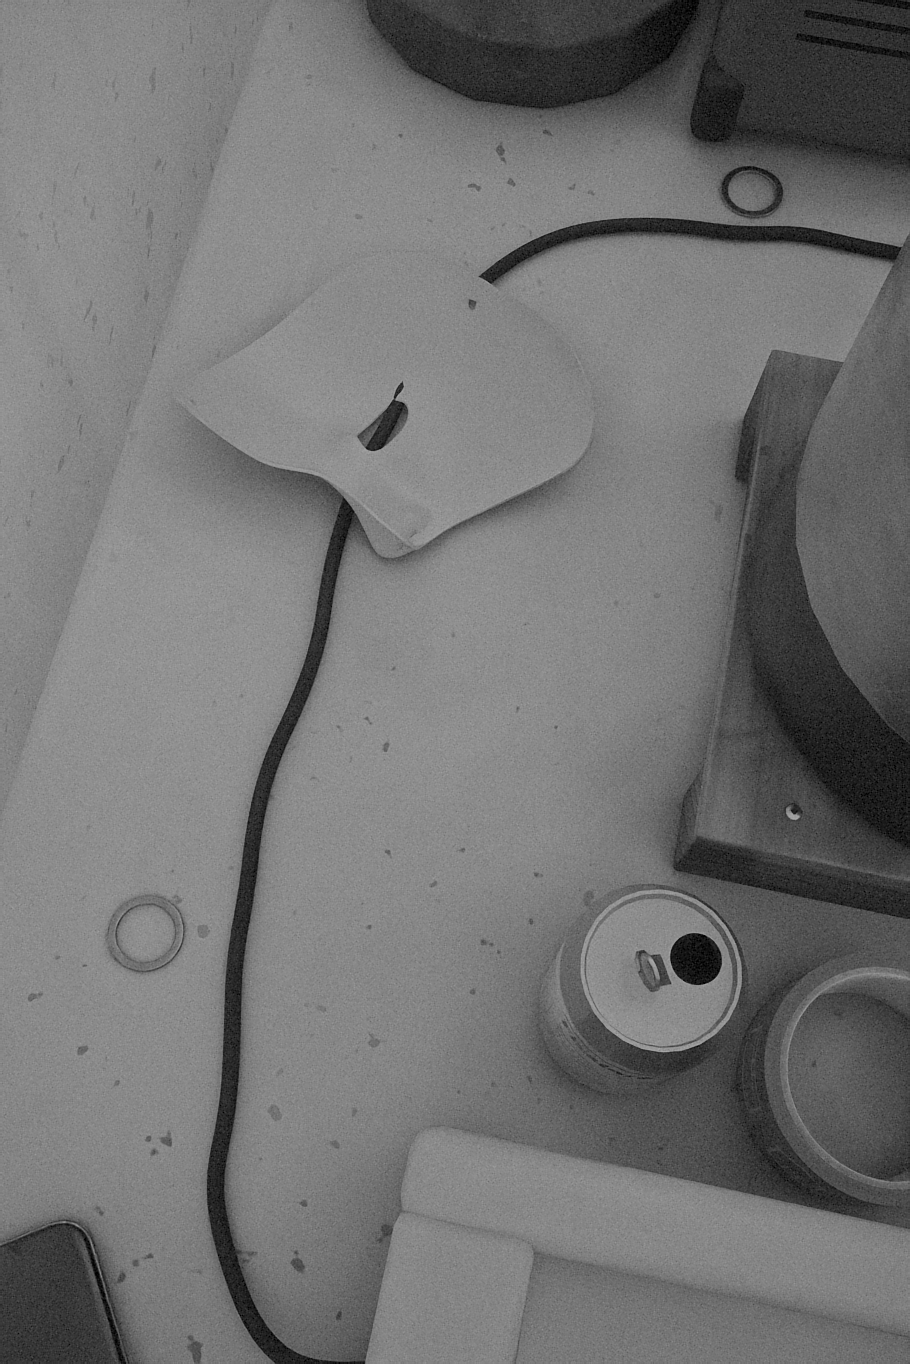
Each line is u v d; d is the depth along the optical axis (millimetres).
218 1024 593
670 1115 583
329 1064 588
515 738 639
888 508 426
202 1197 569
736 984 482
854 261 732
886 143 727
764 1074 541
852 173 751
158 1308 555
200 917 608
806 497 504
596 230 729
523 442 677
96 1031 591
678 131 759
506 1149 403
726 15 689
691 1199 398
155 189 877
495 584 665
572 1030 500
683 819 613
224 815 624
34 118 679
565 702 645
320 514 676
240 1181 571
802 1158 530
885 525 432
